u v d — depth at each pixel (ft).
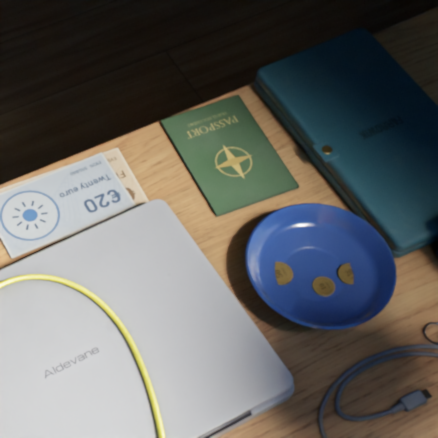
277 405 2.515
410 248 2.722
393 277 2.623
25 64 6.376
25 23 6.576
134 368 2.507
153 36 6.503
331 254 2.744
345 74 3.027
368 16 6.576
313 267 2.723
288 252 2.745
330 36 6.483
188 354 2.528
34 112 6.155
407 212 2.747
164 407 2.449
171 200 2.878
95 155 2.963
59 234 2.807
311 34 6.495
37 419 2.433
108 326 2.574
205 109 3.047
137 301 2.615
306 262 2.732
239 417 2.440
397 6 6.621
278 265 2.718
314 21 6.559
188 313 2.594
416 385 2.553
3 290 2.636
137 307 2.605
